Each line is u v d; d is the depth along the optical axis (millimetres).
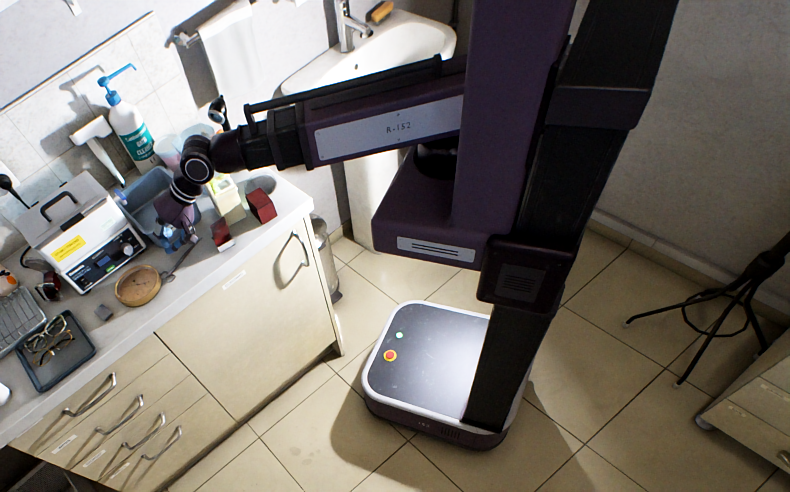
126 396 1321
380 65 1634
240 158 855
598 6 594
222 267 1172
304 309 1587
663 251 1793
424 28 1540
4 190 1224
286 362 1744
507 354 1067
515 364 1089
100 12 1144
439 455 1720
